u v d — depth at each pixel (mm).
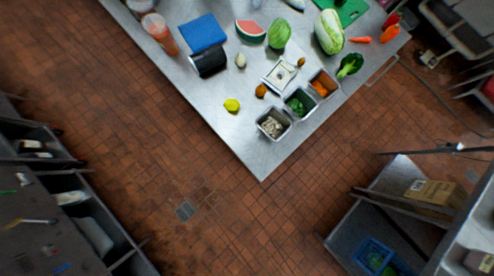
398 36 892
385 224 1349
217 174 1507
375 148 1750
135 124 1507
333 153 1682
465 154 1870
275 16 821
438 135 1877
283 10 834
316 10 859
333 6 862
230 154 1556
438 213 1208
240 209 1472
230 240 1413
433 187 1266
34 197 882
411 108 1905
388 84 1933
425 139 1846
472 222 729
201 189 1466
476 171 1843
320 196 1580
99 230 1132
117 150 1447
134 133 1491
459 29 1923
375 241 1235
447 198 1133
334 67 803
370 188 1395
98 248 1020
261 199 1510
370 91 1884
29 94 1450
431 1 1941
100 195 1364
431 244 1362
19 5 1595
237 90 719
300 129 719
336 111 1781
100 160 1415
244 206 1481
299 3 811
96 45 1608
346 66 721
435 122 1907
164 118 1549
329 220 1546
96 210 1184
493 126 1997
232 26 780
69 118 1451
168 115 1559
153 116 1540
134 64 1616
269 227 1472
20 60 1497
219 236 1410
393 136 1804
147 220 1369
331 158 1669
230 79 725
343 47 833
